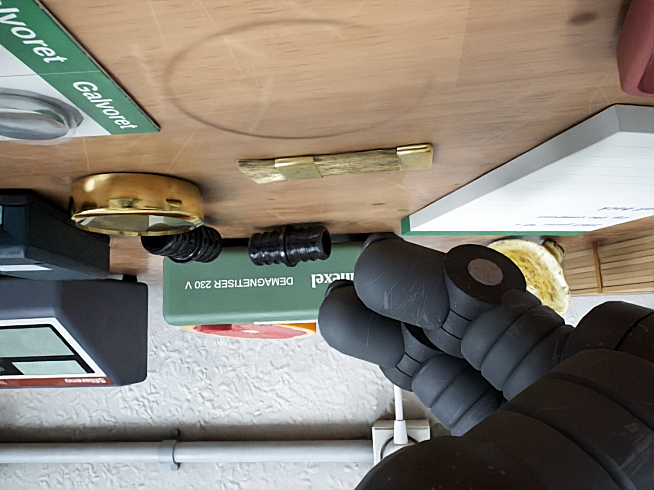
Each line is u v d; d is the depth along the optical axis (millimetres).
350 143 155
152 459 565
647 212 241
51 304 384
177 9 87
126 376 456
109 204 169
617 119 133
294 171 171
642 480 58
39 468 609
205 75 110
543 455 60
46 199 204
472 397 131
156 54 101
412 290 119
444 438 65
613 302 85
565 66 113
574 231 286
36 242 190
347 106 129
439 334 125
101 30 92
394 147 161
